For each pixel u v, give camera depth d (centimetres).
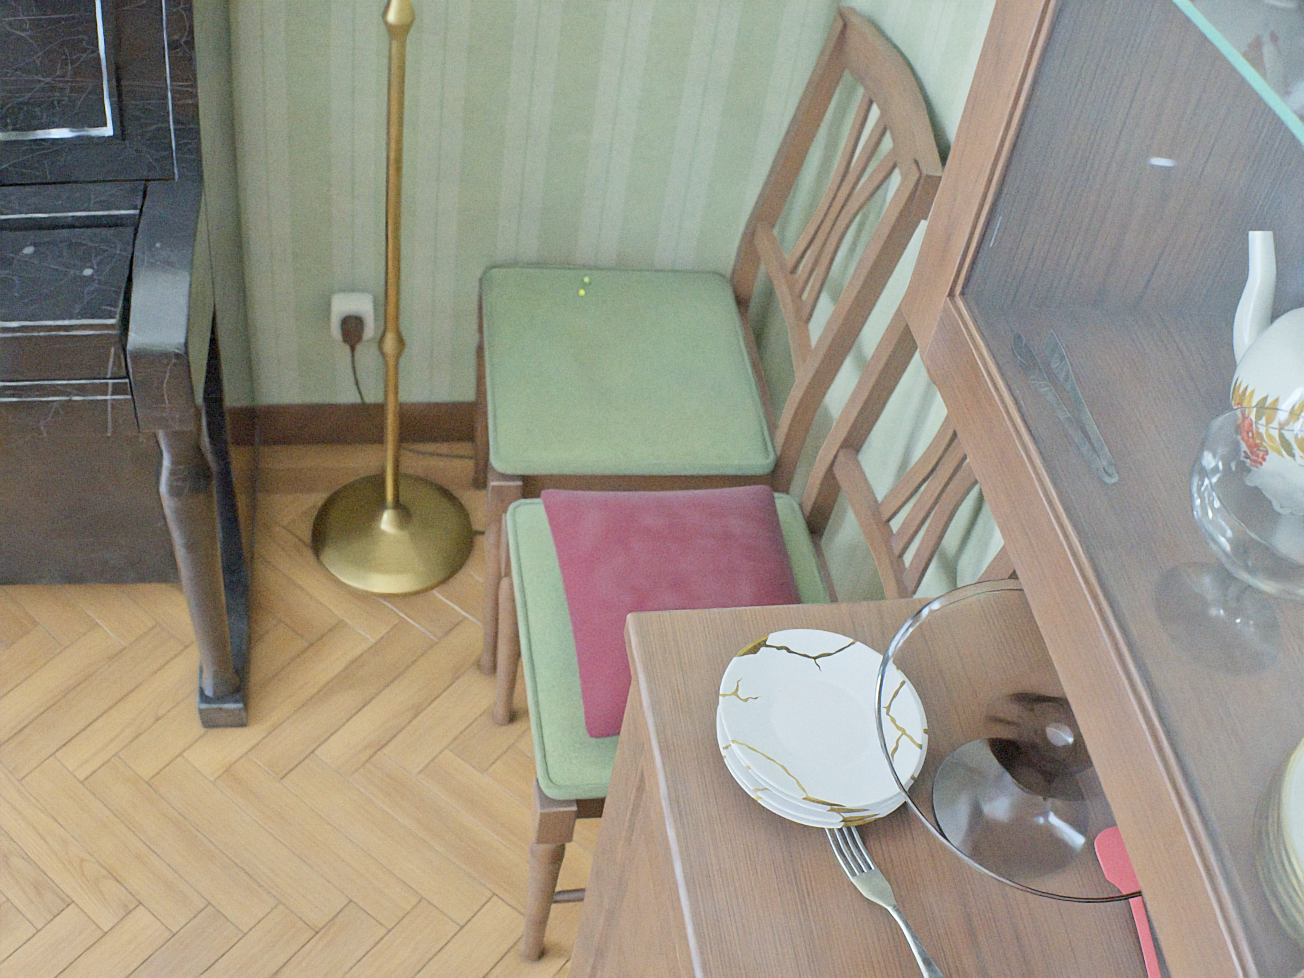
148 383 141.9
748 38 192.3
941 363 80.7
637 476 180.1
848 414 162.5
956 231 77.9
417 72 188.1
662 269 206.9
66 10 133.2
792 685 99.8
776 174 191.3
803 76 198.4
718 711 98.1
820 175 201.4
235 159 188.5
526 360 186.3
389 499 215.8
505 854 184.4
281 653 203.5
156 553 196.8
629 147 203.2
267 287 211.1
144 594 207.4
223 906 171.9
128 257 143.0
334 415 232.0
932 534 145.7
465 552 221.2
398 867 180.6
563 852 151.3
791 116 203.3
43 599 203.4
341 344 222.0
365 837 183.1
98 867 172.5
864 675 101.2
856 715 98.9
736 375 190.8
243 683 191.6
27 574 195.8
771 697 98.5
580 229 213.0
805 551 168.7
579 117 198.0
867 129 181.4
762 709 97.4
